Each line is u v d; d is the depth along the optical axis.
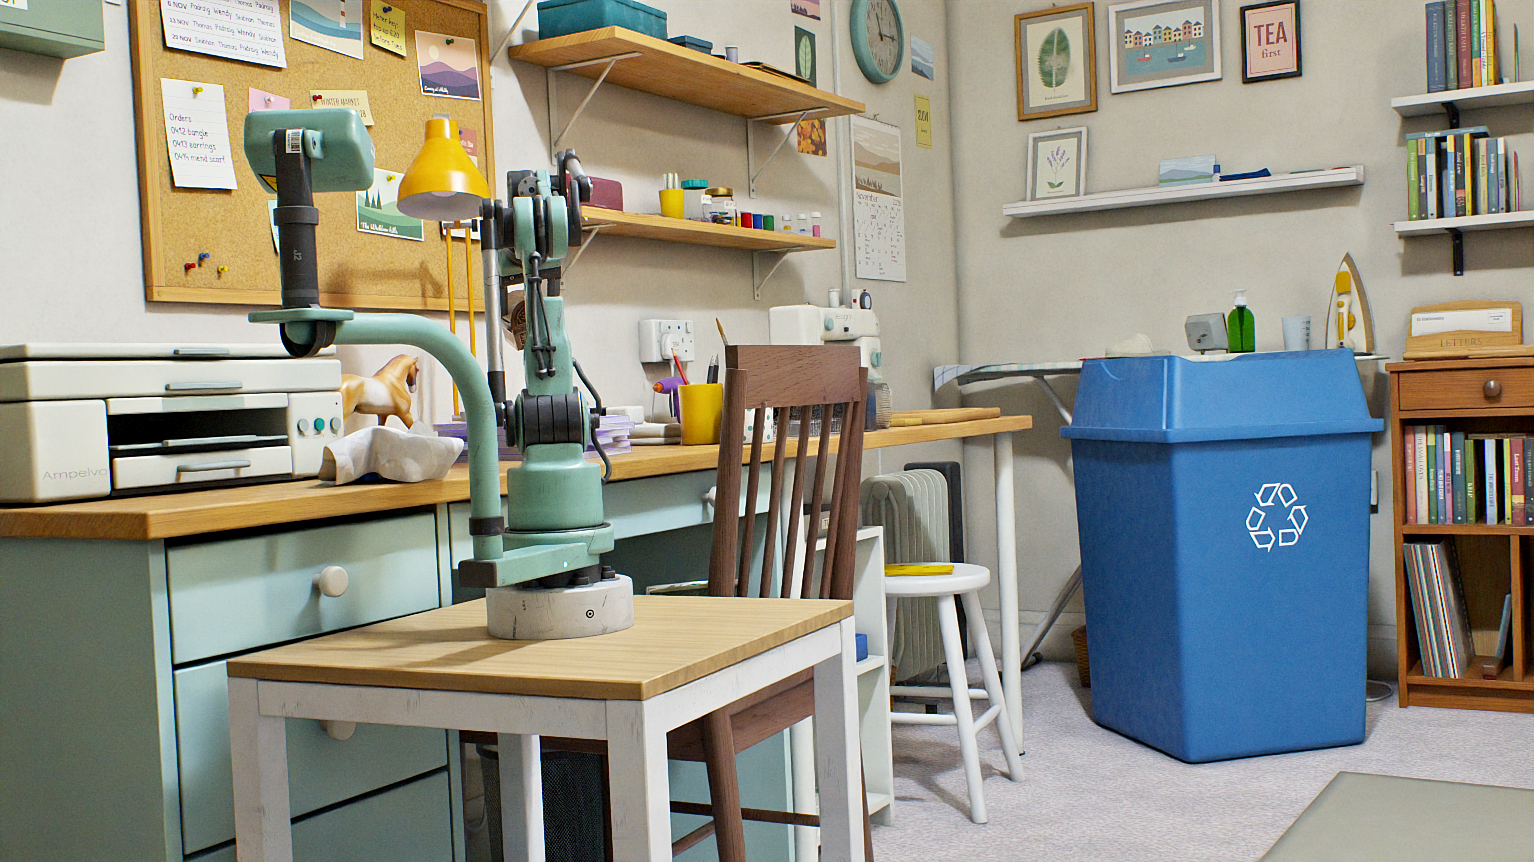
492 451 1.326
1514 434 3.487
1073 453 3.519
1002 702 3.054
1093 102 4.204
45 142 1.927
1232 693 3.148
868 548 2.797
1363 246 3.885
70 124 1.958
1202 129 4.075
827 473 3.735
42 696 1.476
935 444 4.302
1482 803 2.774
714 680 1.312
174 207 2.078
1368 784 2.931
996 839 2.697
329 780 1.567
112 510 1.387
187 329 2.108
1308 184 3.834
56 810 1.475
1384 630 3.901
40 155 1.920
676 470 2.085
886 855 2.633
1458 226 3.597
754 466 1.818
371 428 1.630
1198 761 3.142
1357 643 3.219
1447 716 3.473
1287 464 3.153
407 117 2.473
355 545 1.604
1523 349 3.403
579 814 2.396
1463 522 3.539
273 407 1.744
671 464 2.074
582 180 1.518
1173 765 3.148
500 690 1.257
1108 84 4.198
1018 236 4.355
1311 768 3.078
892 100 4.099
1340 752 3.194
